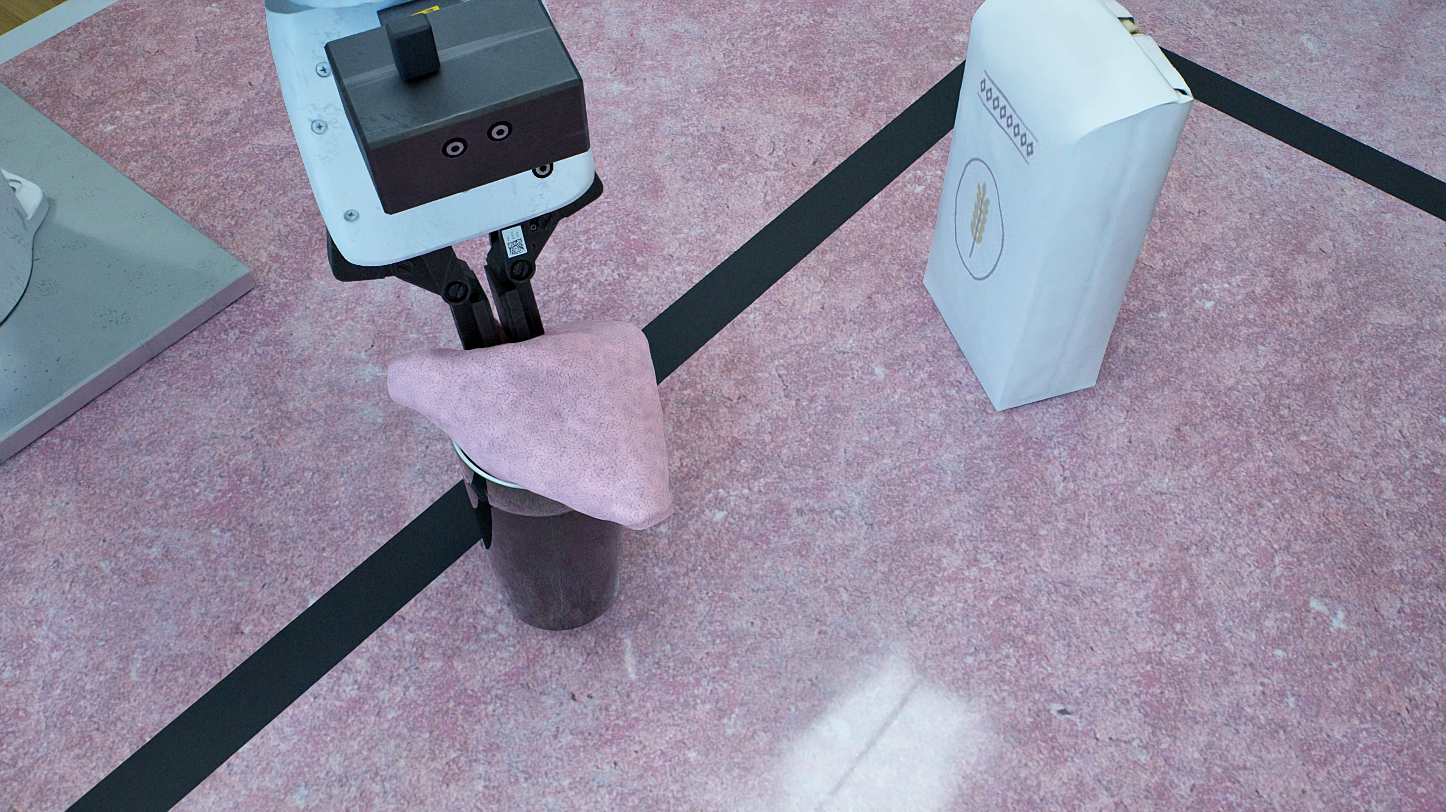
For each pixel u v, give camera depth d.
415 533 0.700
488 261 0.571
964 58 0.945
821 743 0.637
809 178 0.868
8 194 0.773
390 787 0.619
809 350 0.782
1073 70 0.622
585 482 0.548
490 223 0.518
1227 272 0.827
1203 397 0.768
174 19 0.949
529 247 0.546
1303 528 0.716
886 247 0.833
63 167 0.833
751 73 0.929
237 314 0.787
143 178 0.853
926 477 0.730
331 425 0.741
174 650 0.657
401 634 0.666
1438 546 0.712
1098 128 0.606
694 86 0.919
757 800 0.620
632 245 0.828
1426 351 0.793
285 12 0.460
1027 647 0.670
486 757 0.629
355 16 0.463
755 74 0.928
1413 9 0.993
